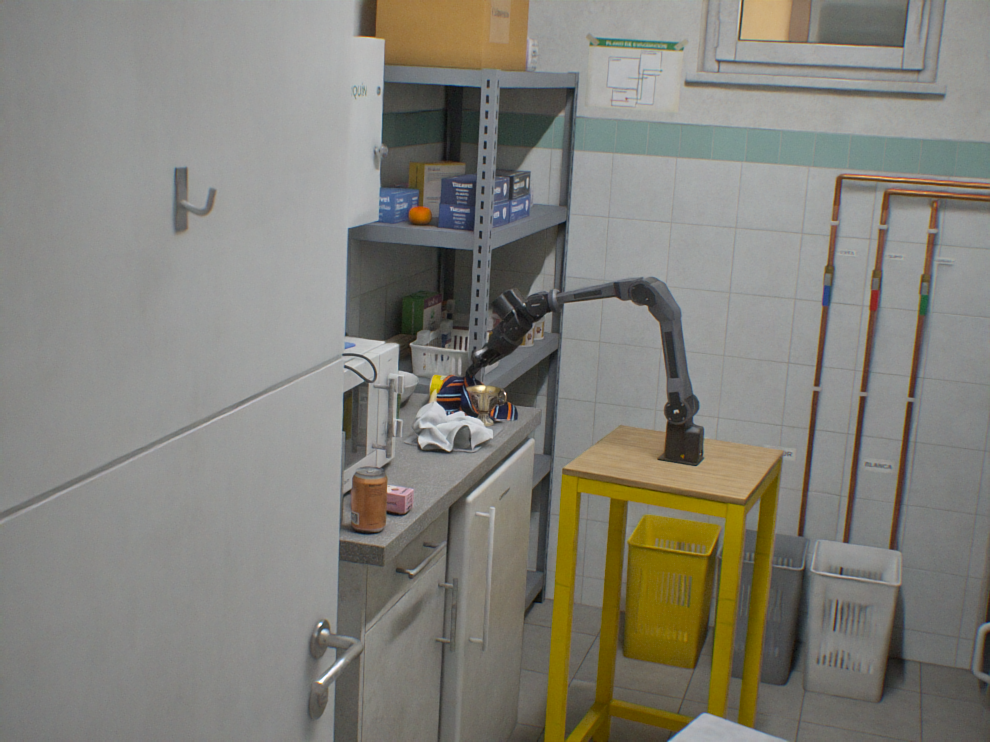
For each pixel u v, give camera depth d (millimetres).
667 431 3136
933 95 3909
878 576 4150
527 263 4388
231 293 1391
